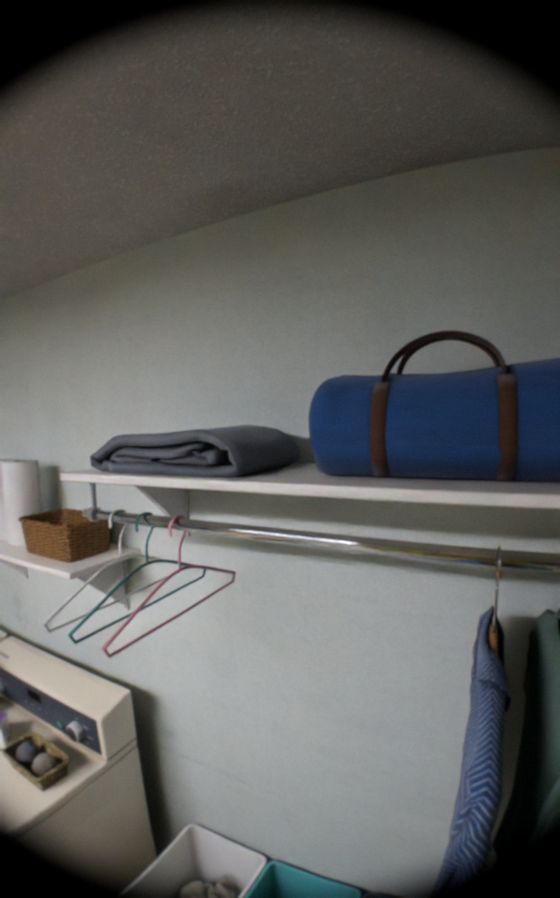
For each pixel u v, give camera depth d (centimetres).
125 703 117.0
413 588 88.7
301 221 93.7
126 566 129.1
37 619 157.6
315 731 102.7
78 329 131.8
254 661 109.7
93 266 126.7
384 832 95.6
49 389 141.1
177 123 65.7
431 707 88.4
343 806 100.6
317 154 76.4
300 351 96.5
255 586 107.5
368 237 87.0
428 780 89.6
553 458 51.7
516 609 79.2
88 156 72.6
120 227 103.5
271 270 98.2
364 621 94.4
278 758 108.9
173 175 81.9
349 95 59.9
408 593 89.2
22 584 160.4
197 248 107.6
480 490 51.7
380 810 95.8
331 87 58.2
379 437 61.5
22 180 77.3
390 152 75.3
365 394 64.9
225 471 71.4
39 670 129.4
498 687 47.2
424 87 57.0
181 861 117.3
